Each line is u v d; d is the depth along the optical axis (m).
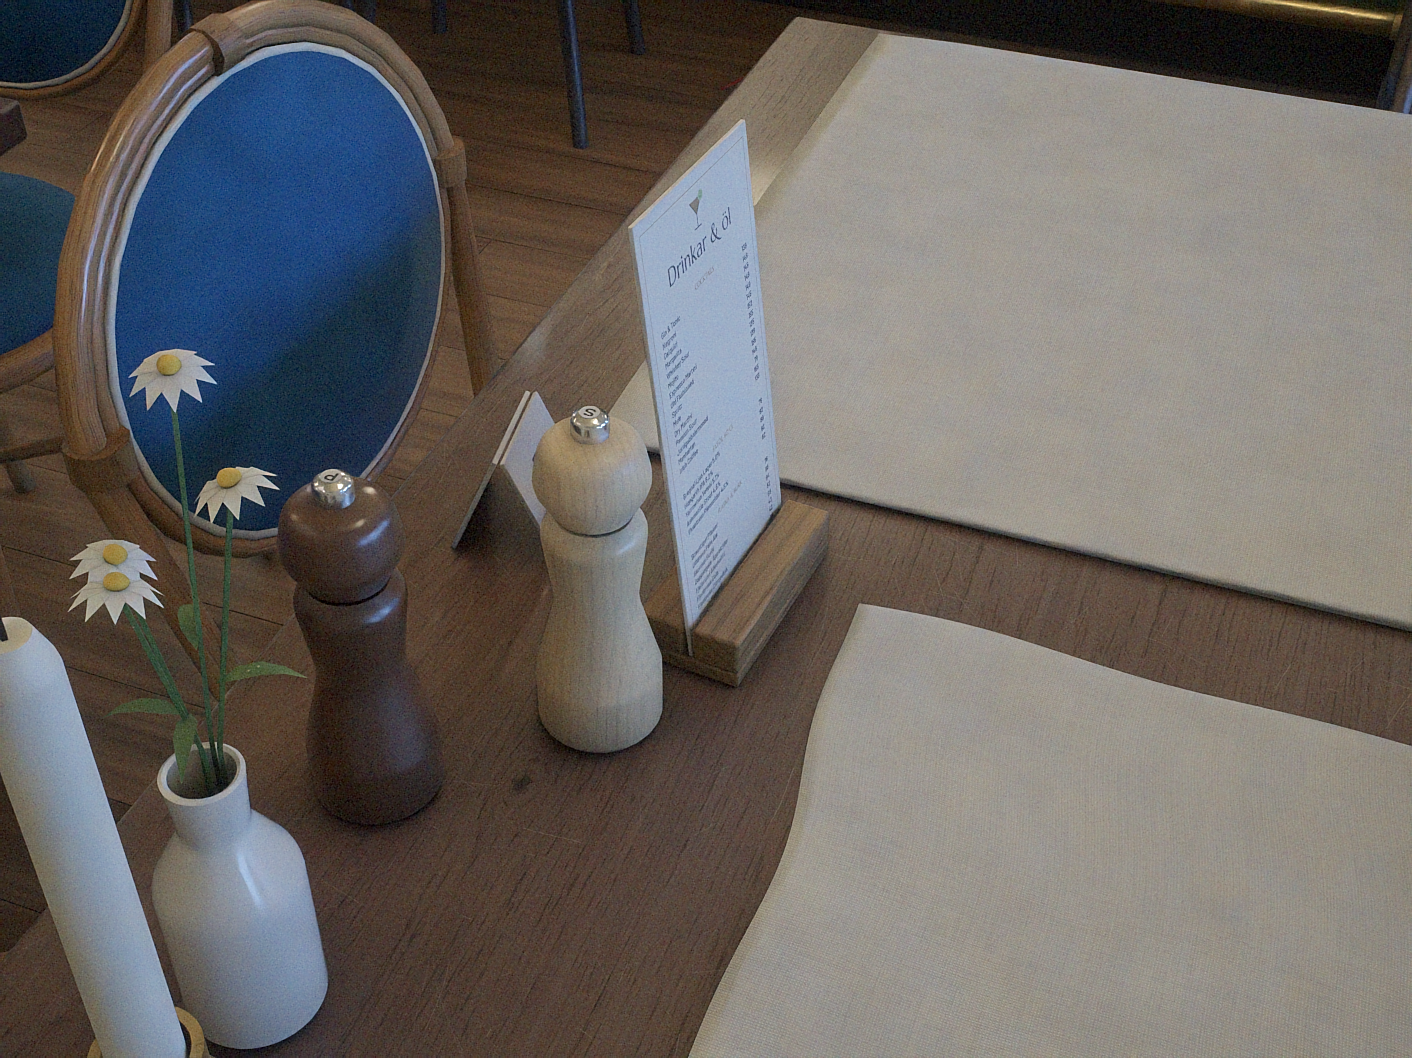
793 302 0.993
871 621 0.794
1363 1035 0.626
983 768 0.724
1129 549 0.830
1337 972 0.647
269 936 0.580
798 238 1.049
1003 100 1.201
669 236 0.667
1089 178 1.117
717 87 2.925
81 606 1.898
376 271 1.118
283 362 1.041
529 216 2.577
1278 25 2.903
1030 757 0.730
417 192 1.160
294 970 0.600
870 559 0.829
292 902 0.584
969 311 0.991
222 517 1.026
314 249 1.054
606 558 0.665
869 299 0.999
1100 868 0.684
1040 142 1.156
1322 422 0.911
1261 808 0.709
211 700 1.789
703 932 0.658
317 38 1.056
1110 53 3.035
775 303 0.992
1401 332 0.979
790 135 1.172
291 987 0.603
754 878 0.679
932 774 0.722
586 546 0.664
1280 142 1.156
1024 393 0.928
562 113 2.842
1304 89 2.944
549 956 0.649
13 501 2.039
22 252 1.541
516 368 0.952
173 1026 0.457
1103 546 0.832
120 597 0.476
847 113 1.181
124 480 0.935
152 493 0.972
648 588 0.811
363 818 0.691
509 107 2.857
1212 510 0.852
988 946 0.654
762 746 0.734
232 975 0.584
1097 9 2.996
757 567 0.784
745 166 0.717
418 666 0.769
